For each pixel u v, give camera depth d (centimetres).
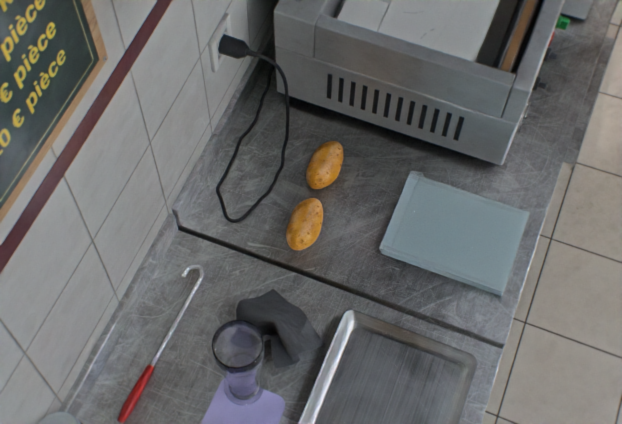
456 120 177.8
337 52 174.2
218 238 178.6
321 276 174.9
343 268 175.8
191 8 150.9
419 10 181.1
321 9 171.8
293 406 162.6
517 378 259.7
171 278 174.3
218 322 170.1
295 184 184.8
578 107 194.6
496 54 176.1
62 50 111.3
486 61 175.2
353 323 169.5
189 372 165.4
